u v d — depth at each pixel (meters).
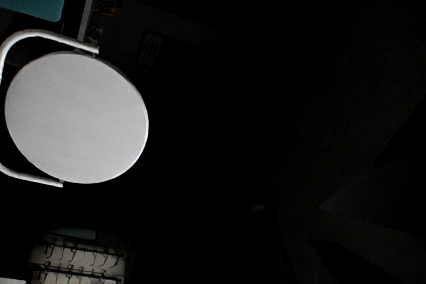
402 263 2.051
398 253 2.090
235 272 3.790
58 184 0.629
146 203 4.607
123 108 0.576
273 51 4.282
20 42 2.487
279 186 3.427
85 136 0.594
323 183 2.853
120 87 0.563
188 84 4.889
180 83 4.869
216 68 4.808
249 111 4.481
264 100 4.176
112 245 3.972
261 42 4.653
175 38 4.537
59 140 0.597
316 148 3.049
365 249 2.314
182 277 3.993
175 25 4.452
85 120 0.584
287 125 3.571
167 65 4.709
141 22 4.390
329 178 2.803
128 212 4.391
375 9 2.805
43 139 0.596
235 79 4.922
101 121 0.585
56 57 0.546
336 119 2.904
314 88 3.301
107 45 4.496
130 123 0.586
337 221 2.606
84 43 0.538
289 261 3.001
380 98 2.523
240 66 4.828
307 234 2.876
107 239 4.006
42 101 0.572
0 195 3.555
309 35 3.543
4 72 4.536
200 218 4.766
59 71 0.554
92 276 3.452
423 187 0.061
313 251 0.120
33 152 0.605
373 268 0.114
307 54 3.488
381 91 2.531
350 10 3.096
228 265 3.973
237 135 4.636
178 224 4.549
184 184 5.151
